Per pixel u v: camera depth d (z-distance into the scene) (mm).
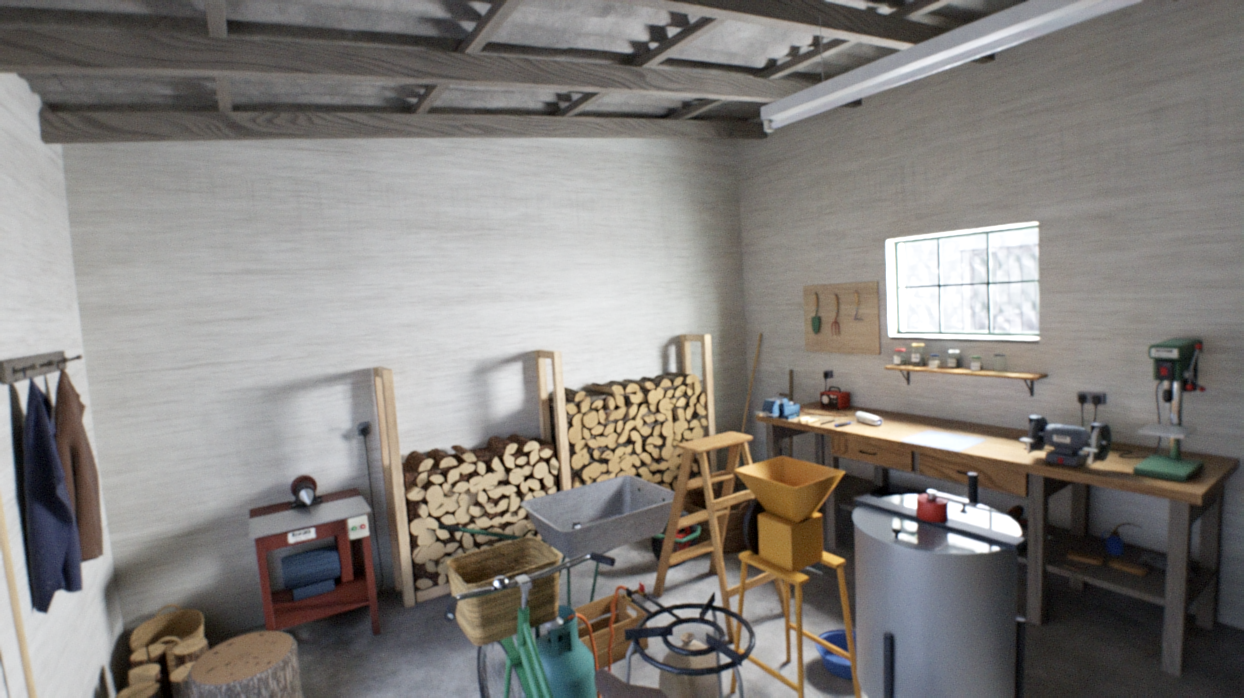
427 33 2612
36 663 1952
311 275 3583
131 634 3133
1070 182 3268
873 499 2158
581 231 4597
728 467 3552
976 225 3732
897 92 4091
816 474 2553
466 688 2804
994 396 3734
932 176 3943
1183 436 2501
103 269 3032
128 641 3126
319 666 3033
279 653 2427
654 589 3601
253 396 3434
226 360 3354
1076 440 2809
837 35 2776
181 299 3226
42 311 2440
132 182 3086
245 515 3426
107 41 2013
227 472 3371
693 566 3961
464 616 1894
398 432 3895
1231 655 2596
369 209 3753
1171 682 2467
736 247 5491
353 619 3501
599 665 2891
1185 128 2818
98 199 3009
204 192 3268
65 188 2933
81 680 2364
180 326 3228
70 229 2950
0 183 2103
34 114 2537
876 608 1894
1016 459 3012
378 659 3076
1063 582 3391
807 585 3601
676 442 4710
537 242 4397
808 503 2410
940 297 4069
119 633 3025
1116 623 2940
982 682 1745
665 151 5013
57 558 2043
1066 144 3265
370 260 3767
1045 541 2966
